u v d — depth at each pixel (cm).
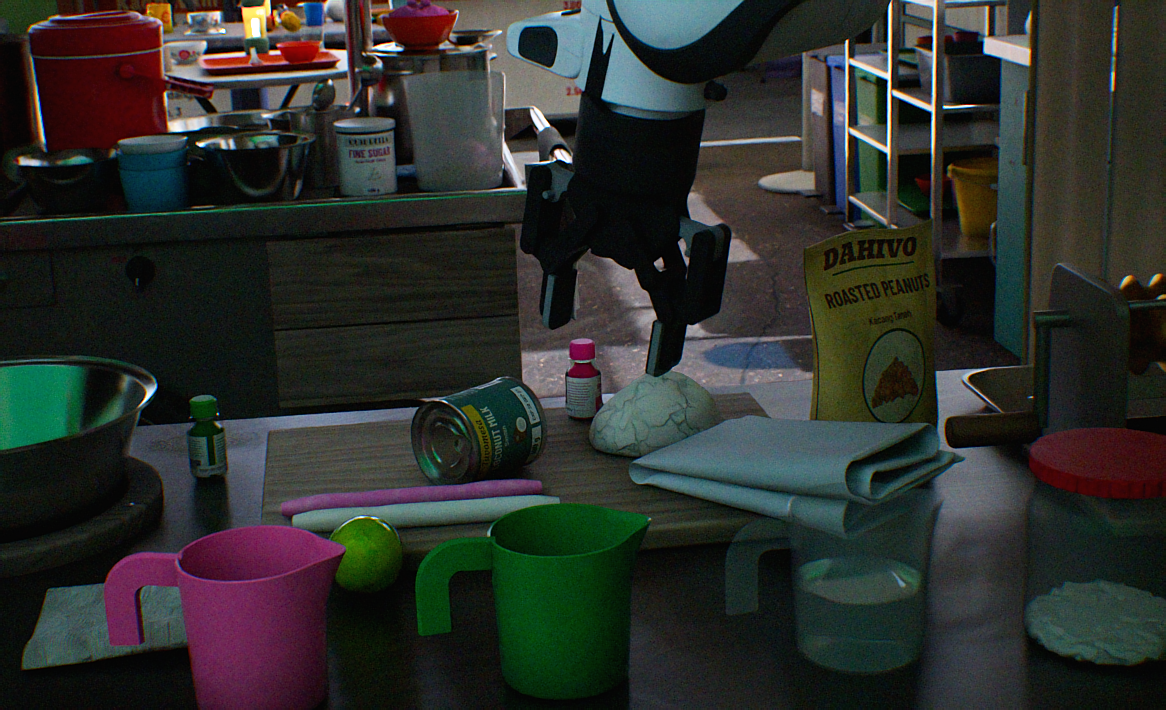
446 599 106.4
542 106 836.5
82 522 134.5
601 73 99.1
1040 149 226.7
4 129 311.9
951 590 120.0
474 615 119.2
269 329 280.3
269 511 134.6
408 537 128.2
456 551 105.8
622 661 107.6
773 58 90.1
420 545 126.6
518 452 137.6
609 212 105.7
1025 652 110.4
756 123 865.6
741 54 84.9
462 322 276.7
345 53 549.1
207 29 633.4
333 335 275.1
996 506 134.9
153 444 157.9
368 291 273.9
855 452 120.4
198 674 105.1
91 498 135.5
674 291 106.5
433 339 276.9
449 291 275.2
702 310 103.6
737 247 594.0
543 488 137.1
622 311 516.2
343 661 113.1
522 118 347.3
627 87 98.6
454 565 106.0
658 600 120.4
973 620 115.2
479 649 114.0
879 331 140.3
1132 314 131.1
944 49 461.8
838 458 120.4
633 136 100.3
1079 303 133.7
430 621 106.5
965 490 138.5
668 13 84.4
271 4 811.6
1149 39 196.7
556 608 104.2
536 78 832.8
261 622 102.5
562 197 109.0
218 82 489.5
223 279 277.5
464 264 274.4
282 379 276.0
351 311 274.4
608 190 102.4
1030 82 228.5
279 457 147.0
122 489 145.2
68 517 134.2
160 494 141.5
